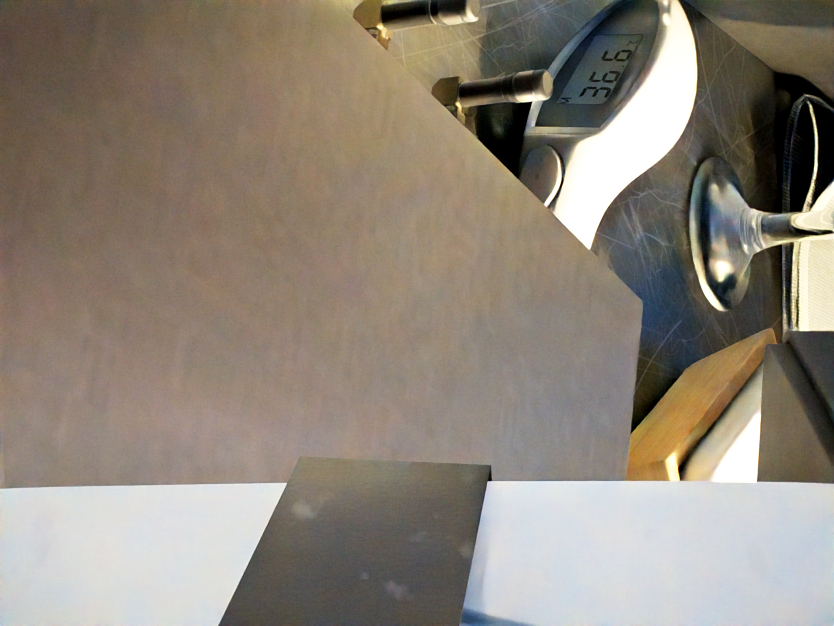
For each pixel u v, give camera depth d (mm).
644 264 788
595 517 141
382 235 496
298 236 463
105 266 401
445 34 658
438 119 524
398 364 498
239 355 439
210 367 430
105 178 403
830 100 970
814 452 190
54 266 387
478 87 550
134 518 141
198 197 430
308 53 471
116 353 402
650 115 690
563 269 584
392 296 498
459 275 529
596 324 601
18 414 376
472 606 128
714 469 705
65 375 388
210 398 429
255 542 137
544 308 571
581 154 672
